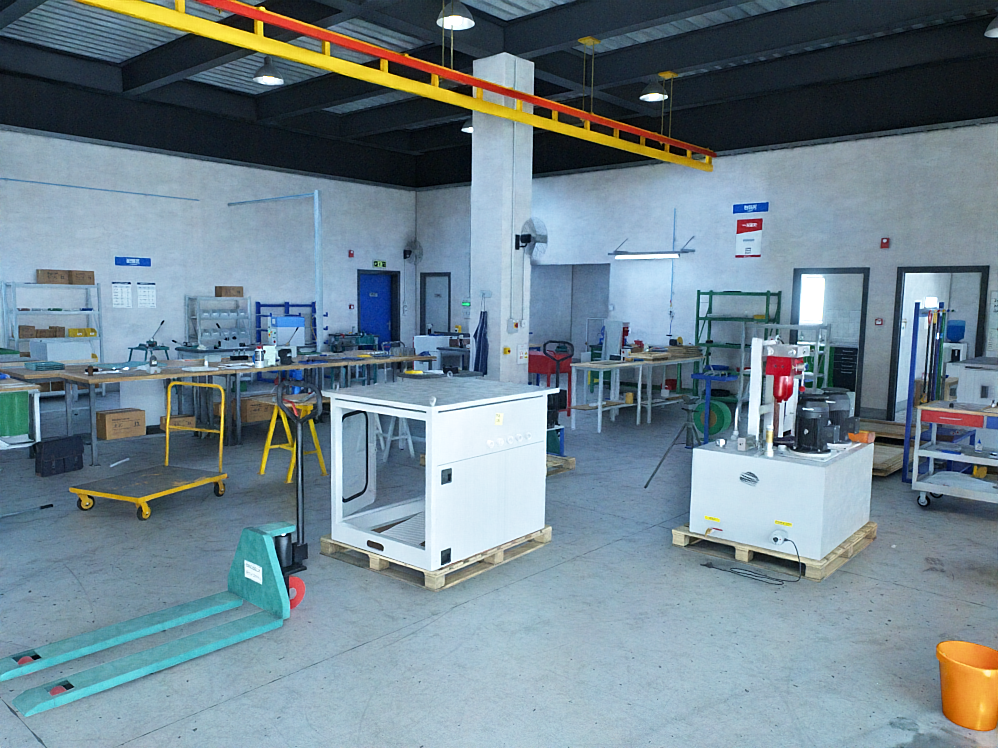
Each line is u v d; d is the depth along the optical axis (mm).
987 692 3131
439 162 16806
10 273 11668
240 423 8684
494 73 9973
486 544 4860
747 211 12278
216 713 3200
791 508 4889
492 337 10327
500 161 10011
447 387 5199
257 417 9132
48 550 5147
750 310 12361
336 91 12606
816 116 11488
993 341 10091
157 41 11265
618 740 3044
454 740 3025
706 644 3888
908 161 10724
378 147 16414
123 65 12324
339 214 15898
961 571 5016
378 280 17044
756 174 12144
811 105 11525
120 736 3037
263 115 14063
